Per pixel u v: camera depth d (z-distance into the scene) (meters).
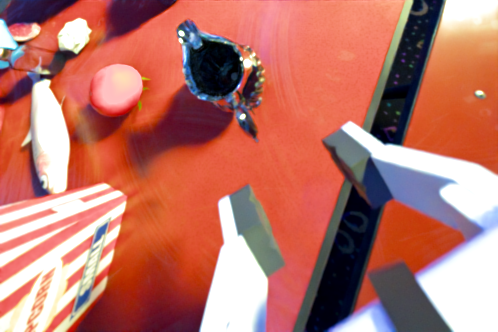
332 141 0.083
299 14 0.240
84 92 0.321
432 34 0.403
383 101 0.709
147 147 0.246
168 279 0.188
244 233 0.070
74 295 0.174
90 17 0.392
